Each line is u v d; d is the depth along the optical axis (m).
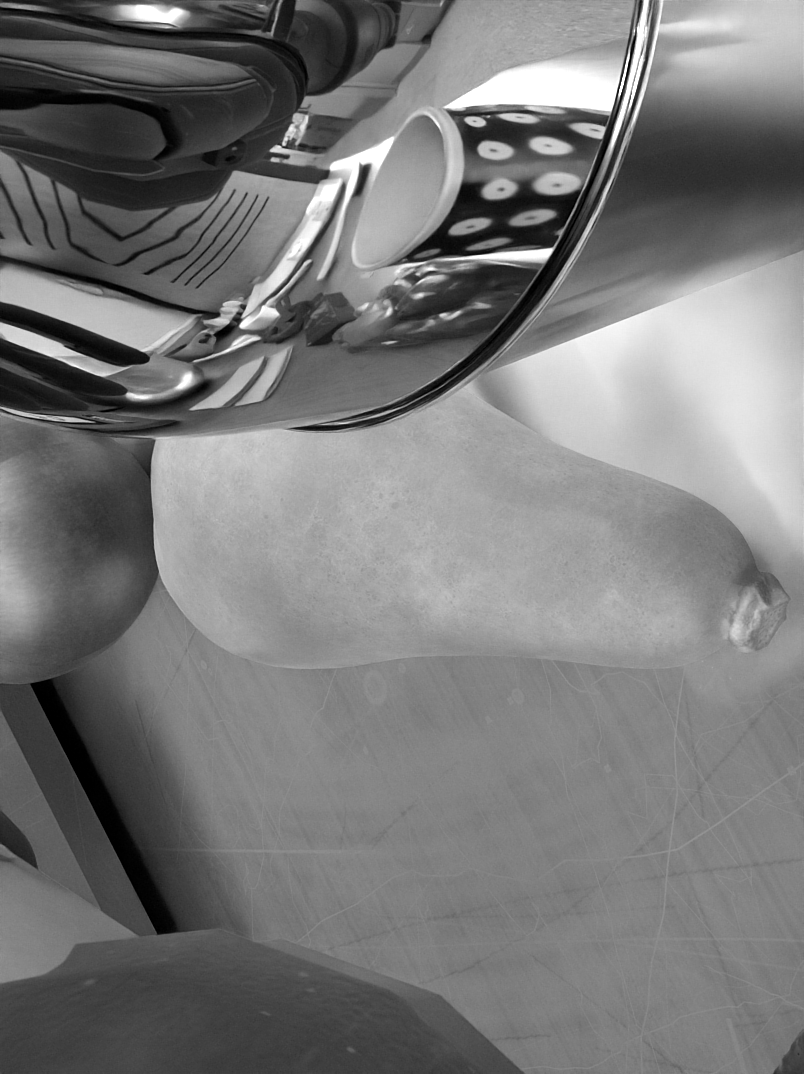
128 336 0.106
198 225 0.099
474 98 0.102
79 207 0.096
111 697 0.434
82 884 0.423
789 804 0.275
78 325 0.105
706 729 0.285
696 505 0.258
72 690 0.449
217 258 0.102
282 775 0.384
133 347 0.107
